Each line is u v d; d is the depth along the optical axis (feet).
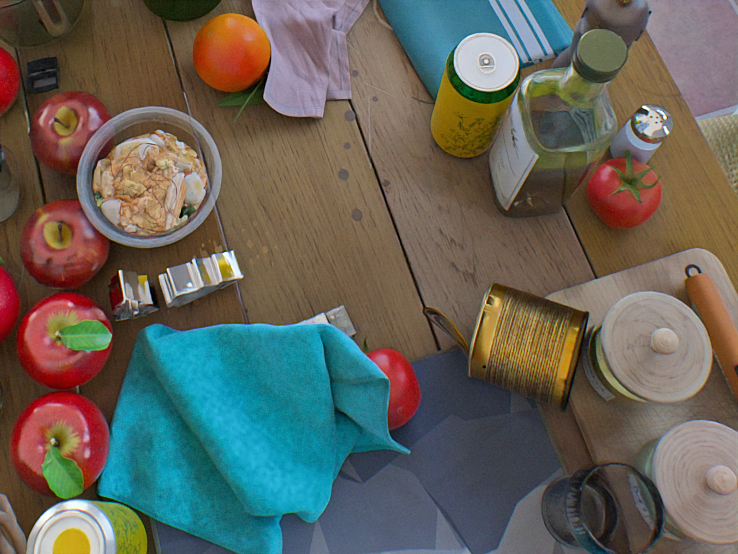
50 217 2.789
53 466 2.467
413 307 2.824
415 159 3.032
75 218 2.783
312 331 2.562
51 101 2.971
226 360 2.719
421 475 2.610
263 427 2.622
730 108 5.645
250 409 2.647
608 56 2.126
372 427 2.529
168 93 3.188
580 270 2.844
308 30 3.204
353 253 2.908
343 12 3.282
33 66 3.226
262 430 2.616
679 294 2.746
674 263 2.786
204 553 2.555
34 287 2.919
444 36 3.189
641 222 2.787
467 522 2.551
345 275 2.879
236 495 2.593
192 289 2.777
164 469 2.609
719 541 2.216
